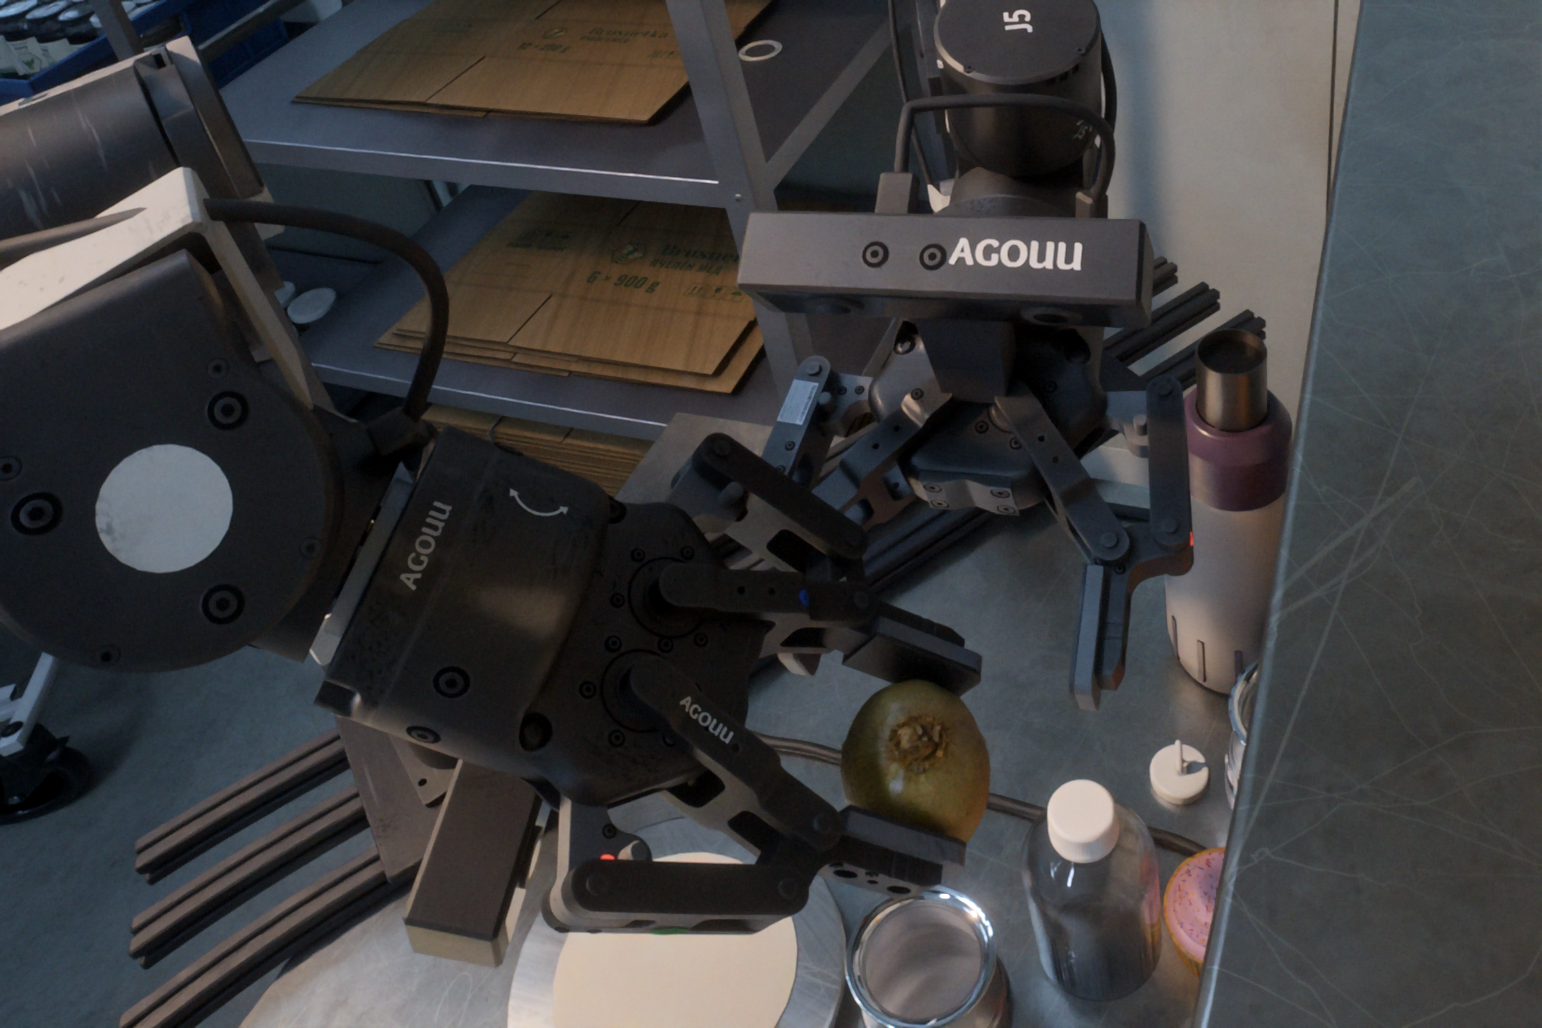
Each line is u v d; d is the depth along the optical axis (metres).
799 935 0.595
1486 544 0.161
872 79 1.675
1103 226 0.353
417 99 1.374
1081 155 0.454
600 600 0.318
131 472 0.215
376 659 0.271
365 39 1.574
